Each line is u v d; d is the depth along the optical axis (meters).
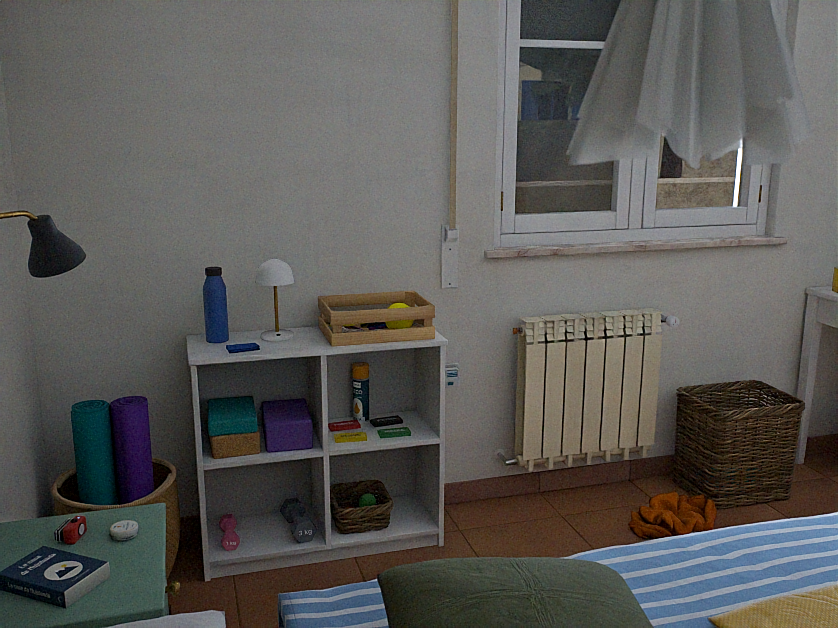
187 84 2.574
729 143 0.619
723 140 0.626
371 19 2.687
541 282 3.078
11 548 1.735
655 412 3.203
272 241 2.760
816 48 3.182
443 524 2.849
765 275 3.358
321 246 2.811
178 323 2.735
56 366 2.656
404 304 2.716
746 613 1.452
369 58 2.713
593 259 3.118
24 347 2.473
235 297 2.768
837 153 3.321
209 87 2.594
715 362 3.386
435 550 2.842
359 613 1.446
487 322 3.053
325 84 2.692
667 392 3.353
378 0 2.679
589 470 3.320
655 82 0.622
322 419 2.635
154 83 2.547
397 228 2.873
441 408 2.745
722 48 0.615
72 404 2.698
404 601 1.247
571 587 1.226
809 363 3.436
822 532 1.764
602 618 1.165
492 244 2.988
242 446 2.610
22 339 2.451
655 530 2.901
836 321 3.289
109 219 2.600
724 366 3.404
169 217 2.650
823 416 3.616
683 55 0.629
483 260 2.992
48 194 2.534
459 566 1.295
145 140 2.577
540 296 3.090
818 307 3.377
